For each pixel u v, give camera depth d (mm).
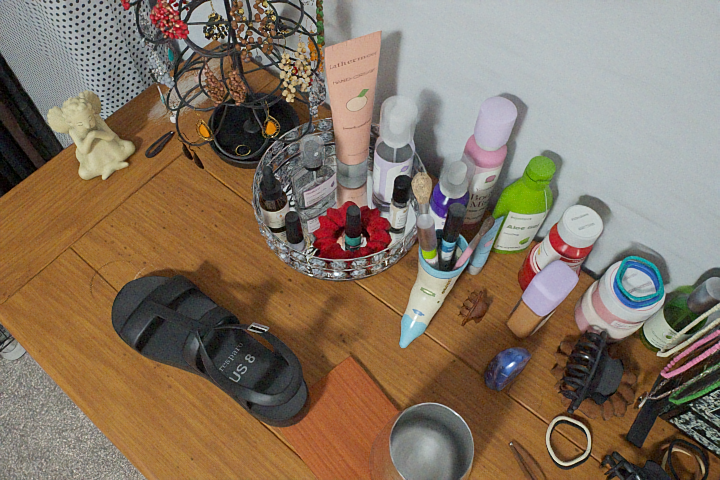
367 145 661
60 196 697
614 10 429
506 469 542
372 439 549
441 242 546
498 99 532
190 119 763
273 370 553
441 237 569
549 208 588
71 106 632
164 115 767
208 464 540
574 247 545
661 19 409
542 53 502
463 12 529
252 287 637
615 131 508
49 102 1156
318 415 560
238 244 665
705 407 502
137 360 592
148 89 791
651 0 404
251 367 556
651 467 518
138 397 572
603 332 561
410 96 668
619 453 550
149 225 677
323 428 554
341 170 696
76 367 586
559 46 485
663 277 596
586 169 564
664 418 562
